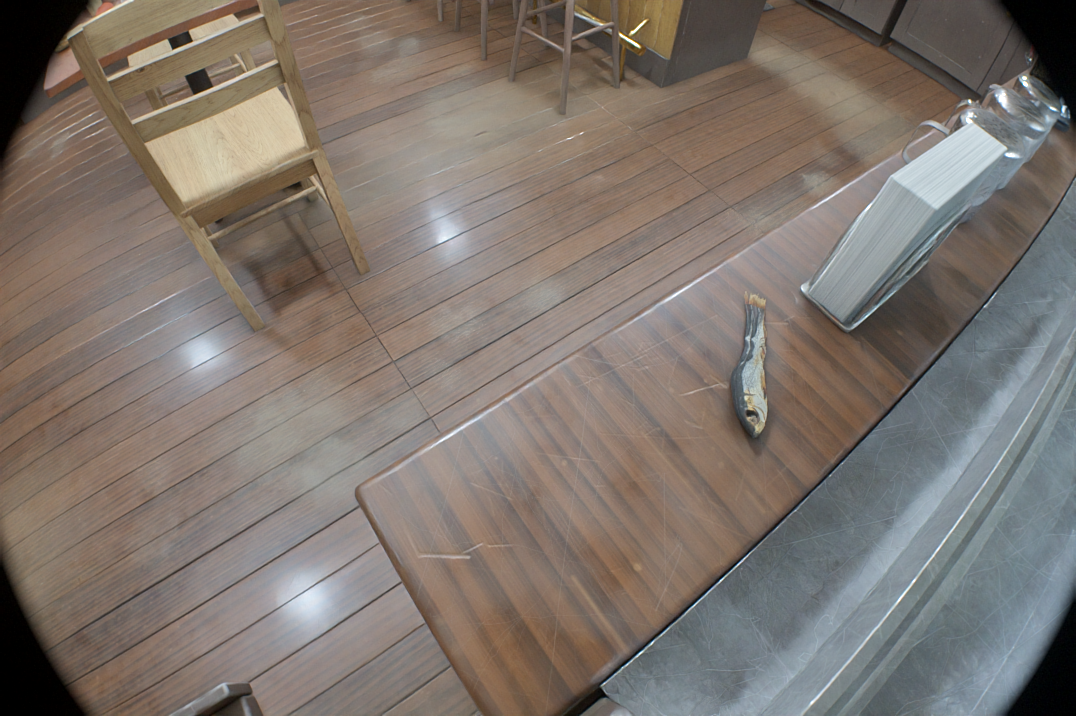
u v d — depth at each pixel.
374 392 1.408
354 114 2.087
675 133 2.093
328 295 1.579
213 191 1.168
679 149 2.035
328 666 1.052
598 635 0.277
